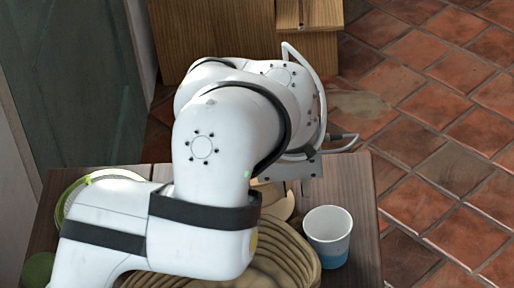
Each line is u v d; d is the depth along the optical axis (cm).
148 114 281.9
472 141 260.3
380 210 246.0
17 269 159.0
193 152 82.4
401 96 276.4
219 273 84.5
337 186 141.7
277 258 129.7
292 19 274.0
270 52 280.3
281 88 95.6
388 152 260.5
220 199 82.6
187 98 95.5
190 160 82.3
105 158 227.6
